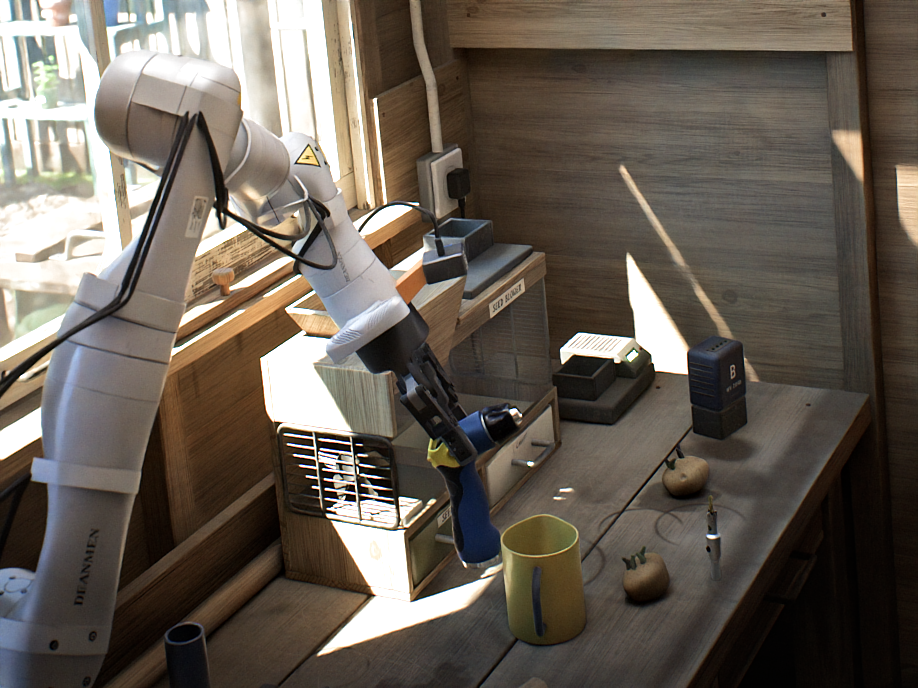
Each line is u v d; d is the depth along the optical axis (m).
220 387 2.090
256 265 2.150
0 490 1.750
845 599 2.336
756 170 2.395
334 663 1.765
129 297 1.283
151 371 1.297
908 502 2.384
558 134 2.536
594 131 2.506
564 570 1.752
